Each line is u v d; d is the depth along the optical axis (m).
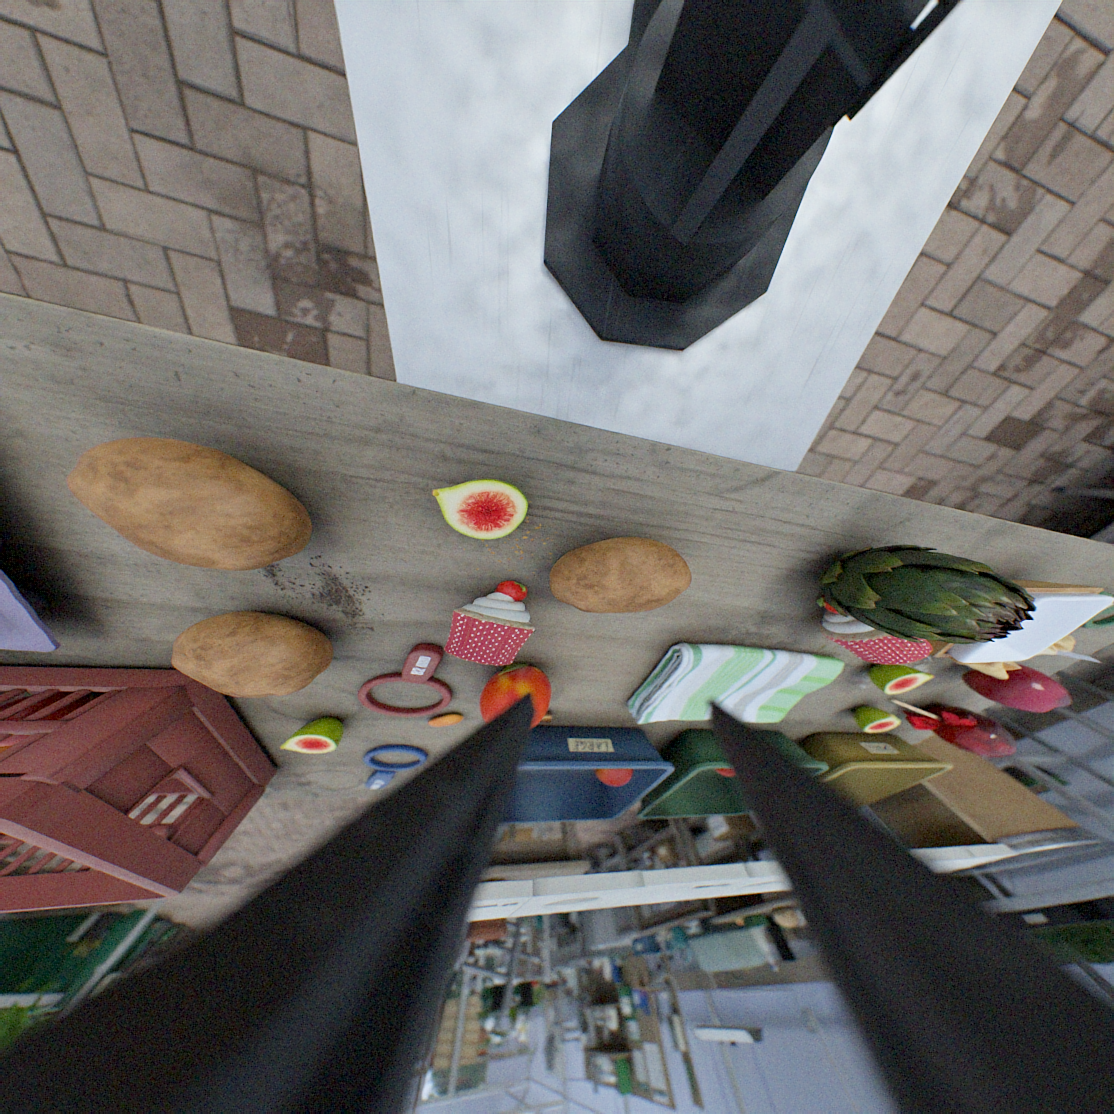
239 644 0.190
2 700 0.213
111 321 0.135
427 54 0.175
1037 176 0.681
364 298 0.703
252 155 0.574
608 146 0.179
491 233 0.218
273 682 0.195
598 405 0.289
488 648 0.190
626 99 0.143
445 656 0.284
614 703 0.358
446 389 0.271
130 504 0.123
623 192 0.169
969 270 0.768
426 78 0.179
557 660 0.301
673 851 2.836
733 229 0.172
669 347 0.263
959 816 0.421
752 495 0.213
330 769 0.392
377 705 0.311
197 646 0.184
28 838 0.173
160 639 0.242
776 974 2.174
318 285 0.684
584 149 0.194
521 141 0.195
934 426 0.999
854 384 0.902
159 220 0.610
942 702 0.433
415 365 0.259
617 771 0.351
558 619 0.268
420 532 0.207
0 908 0.250
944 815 0.433
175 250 0.637
